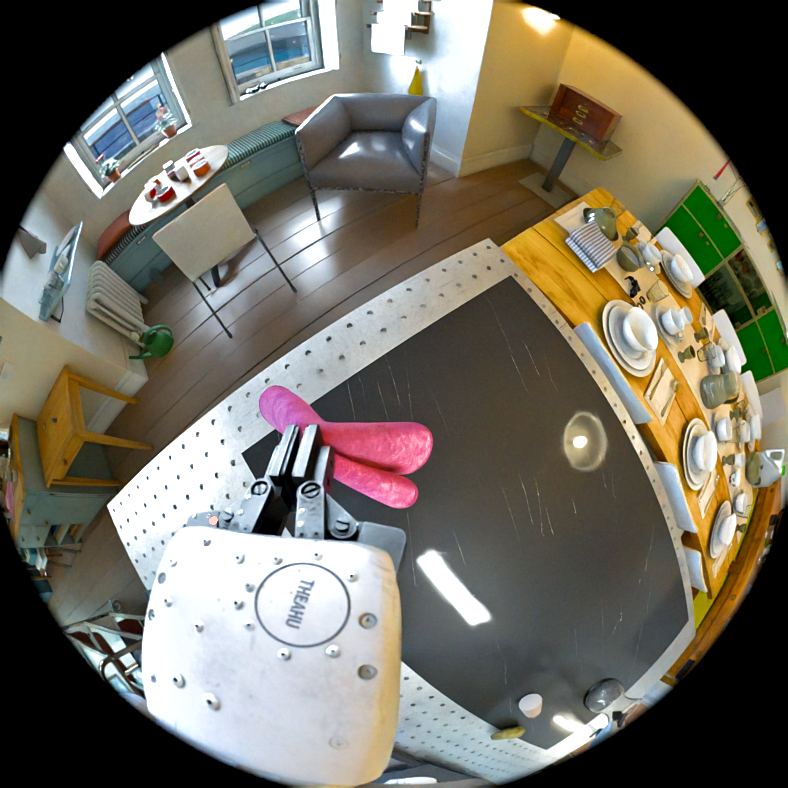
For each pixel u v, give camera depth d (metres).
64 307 0.722
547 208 1.800
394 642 0.066
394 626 0.070
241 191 1.592
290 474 0.137
